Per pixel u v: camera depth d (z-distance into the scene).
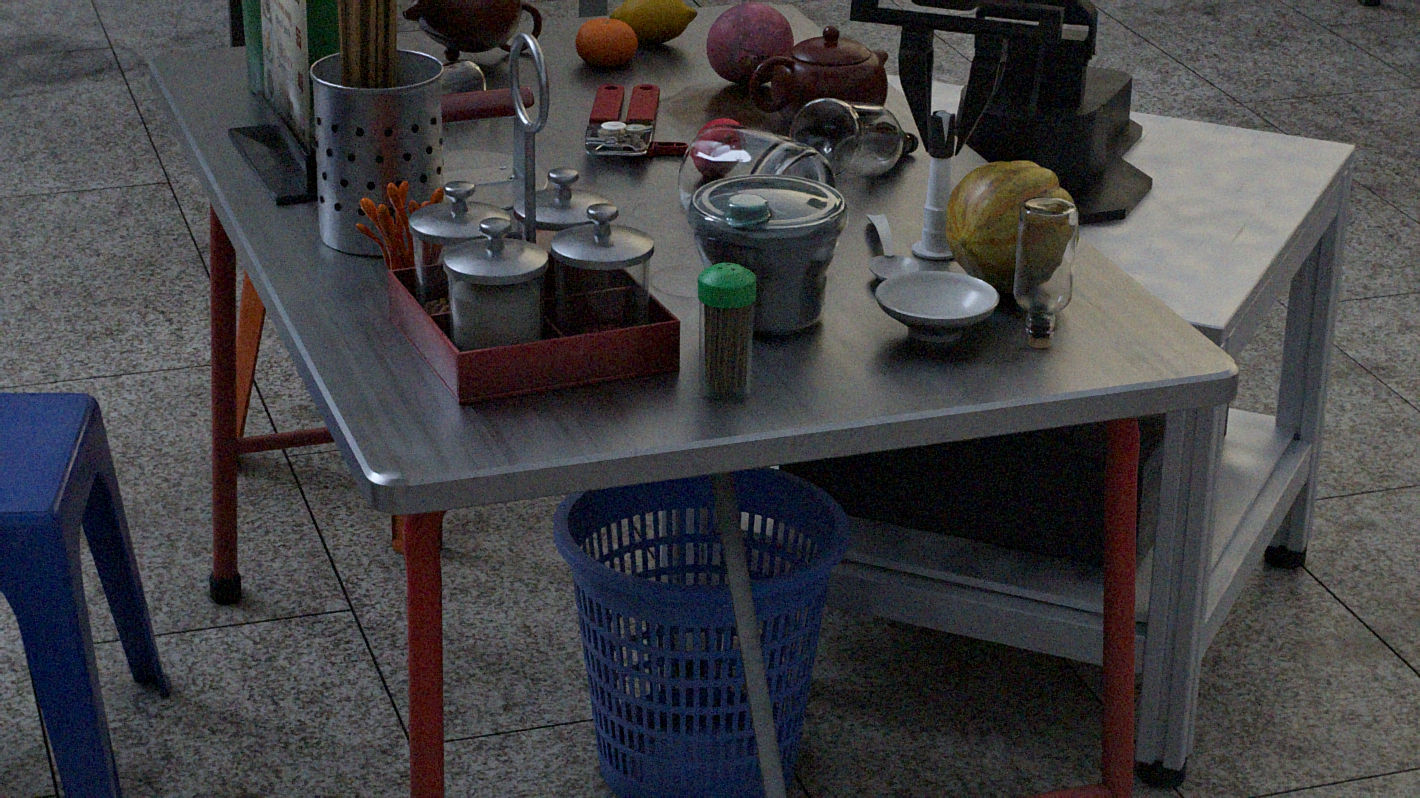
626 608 2.289
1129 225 2.456
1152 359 1.956
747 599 2.081
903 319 1.952
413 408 1.863
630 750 2.365
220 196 2.217
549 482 1.800
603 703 2.464
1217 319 2.271
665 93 2.452
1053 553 2.494
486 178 2.243
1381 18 4.502
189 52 2.536
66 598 2.227
